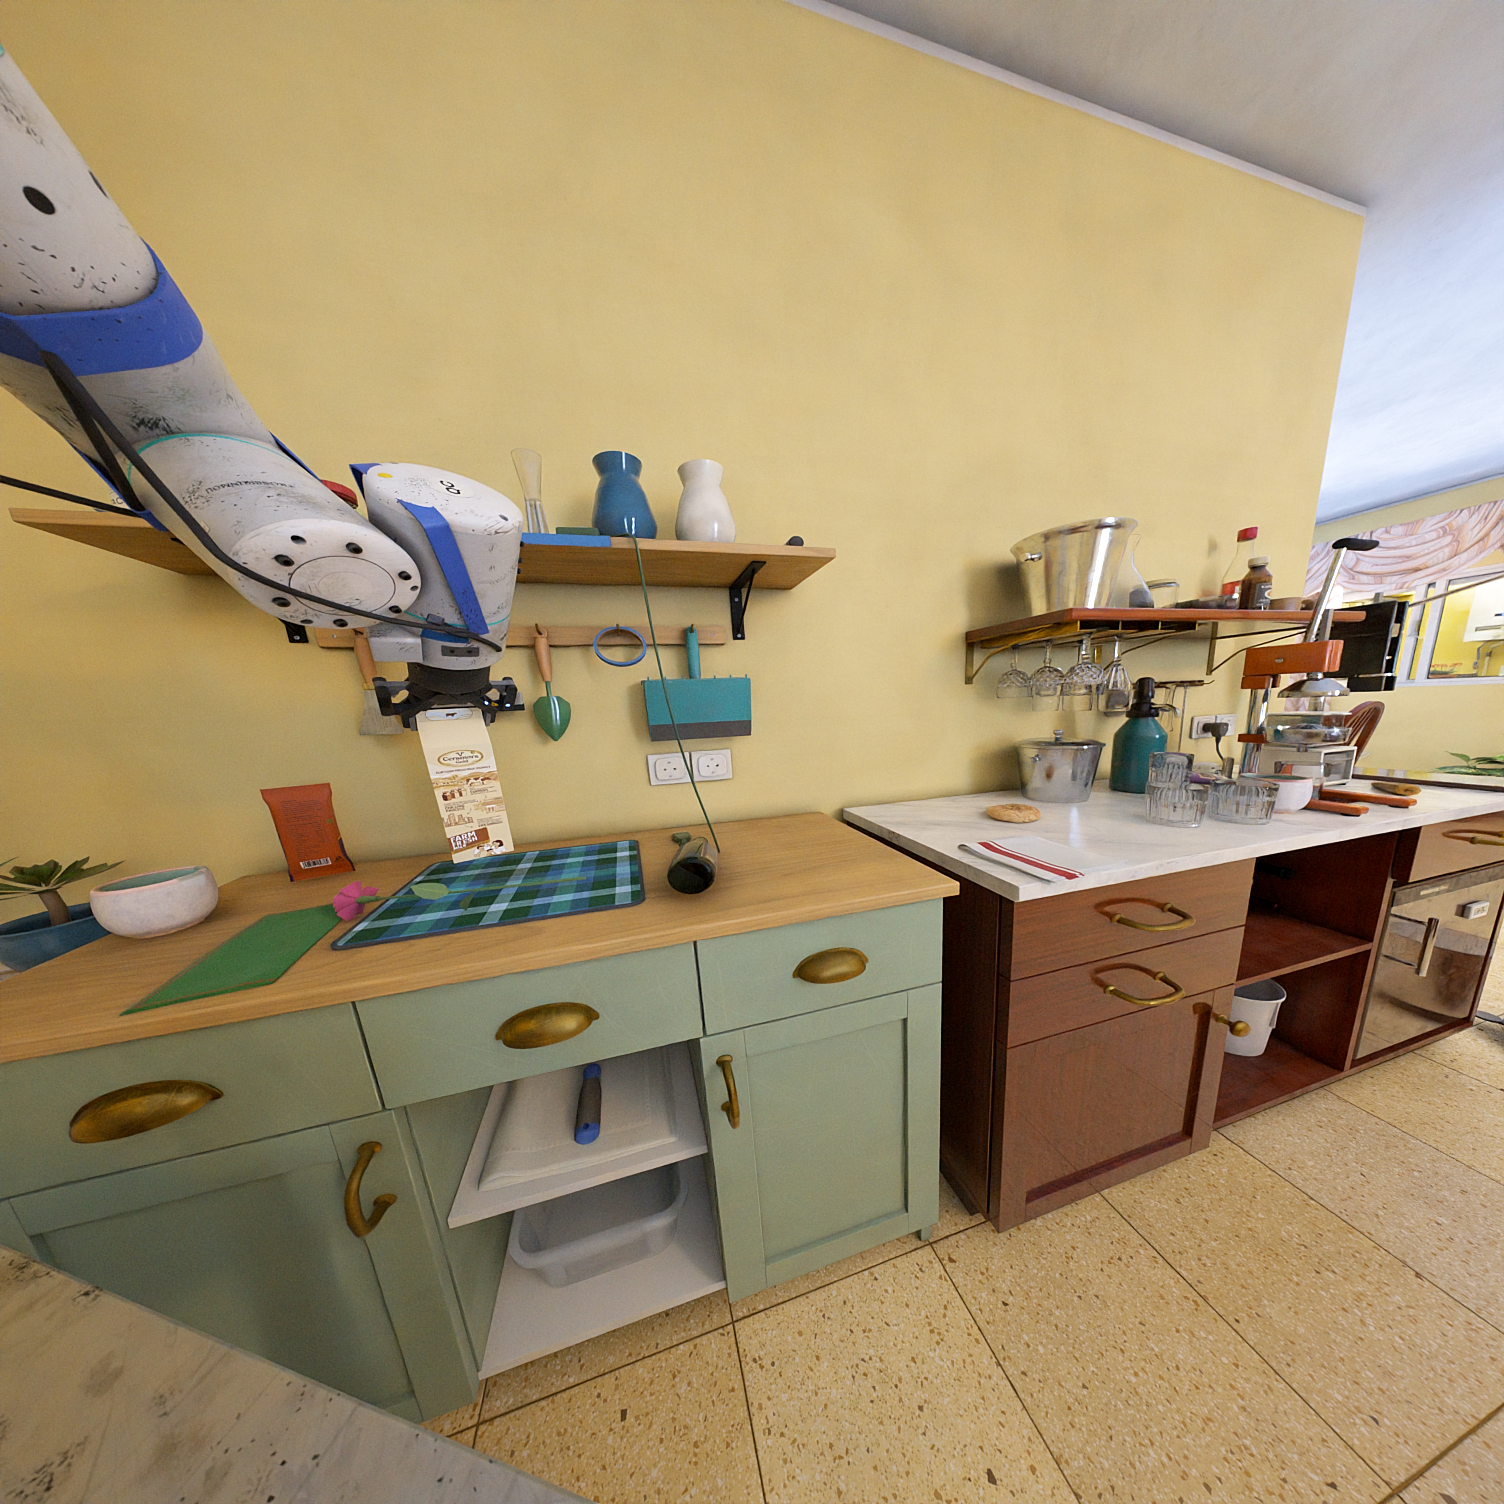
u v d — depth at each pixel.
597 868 0.667
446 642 0.393
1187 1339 0.599
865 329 0.832
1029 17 0.755
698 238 0.739
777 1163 0.597
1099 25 0.767
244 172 0.593
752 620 0.872
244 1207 0.433
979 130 0.823
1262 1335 0.599
